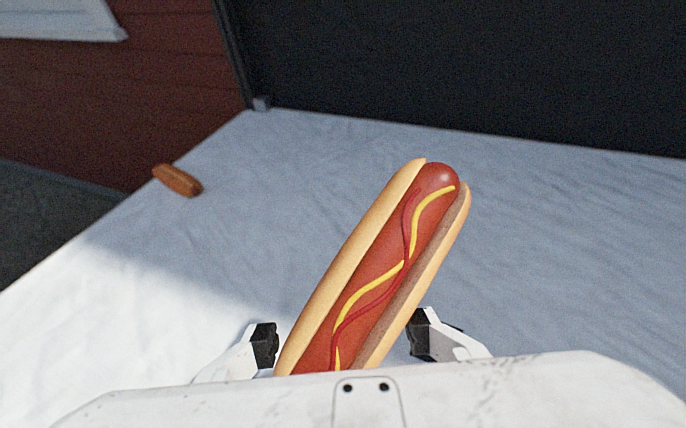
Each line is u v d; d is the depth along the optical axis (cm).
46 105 137.8
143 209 51.6
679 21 40.1
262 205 50.3
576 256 38.5
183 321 35.5
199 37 77.9
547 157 54.8
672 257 37.4
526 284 36.0
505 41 49.6
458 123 63.6
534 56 49.3
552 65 49.4
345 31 58.5
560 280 36.1
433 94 60.9
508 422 7.2
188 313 36.2
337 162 58.3
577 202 45.7
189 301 37.4
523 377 8.4
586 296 34.3
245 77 71.7
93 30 85.2
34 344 34.6
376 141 63.2
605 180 49.0
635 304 33.3
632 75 46.1
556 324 32.2
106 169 167.3
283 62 68.8
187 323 35.2
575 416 7.1
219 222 47.9
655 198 45.2
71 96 124.7
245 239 44.7
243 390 9.2
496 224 43.5
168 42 82.9
